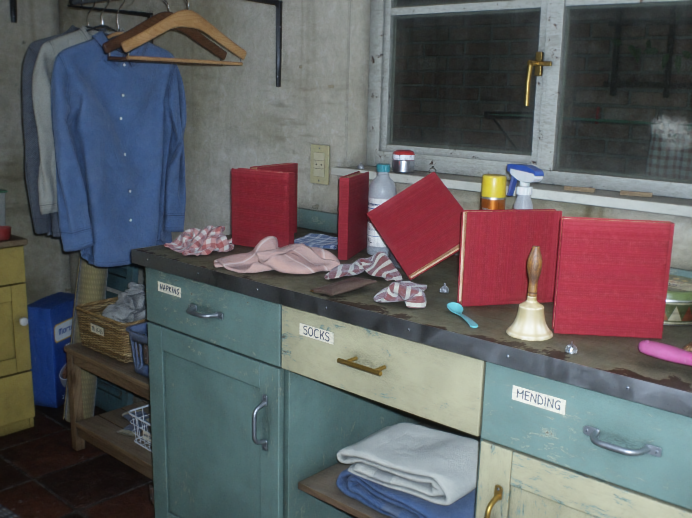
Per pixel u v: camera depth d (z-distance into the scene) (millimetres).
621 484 1226
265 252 1825
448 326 1410
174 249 2028
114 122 2499
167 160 2642
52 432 2987
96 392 3235
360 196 2023
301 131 2386
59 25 3246
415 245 1764
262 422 1803
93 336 2708
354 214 1982
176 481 2096
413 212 1808
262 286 1696
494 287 1555
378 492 1710
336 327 1599
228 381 1878
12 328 2886
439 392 1445
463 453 1698
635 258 1339
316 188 2378
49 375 3181
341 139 2282
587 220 1334
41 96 2377
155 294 2021
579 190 1824
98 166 2433
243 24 2492
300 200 2431
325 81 2292
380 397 1545
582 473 1280
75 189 2385
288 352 1708
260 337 1764
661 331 1360
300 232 2331
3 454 2788
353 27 2221
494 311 1517
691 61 3100
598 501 1257
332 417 1887
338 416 1904
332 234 2311
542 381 1296
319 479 1841
